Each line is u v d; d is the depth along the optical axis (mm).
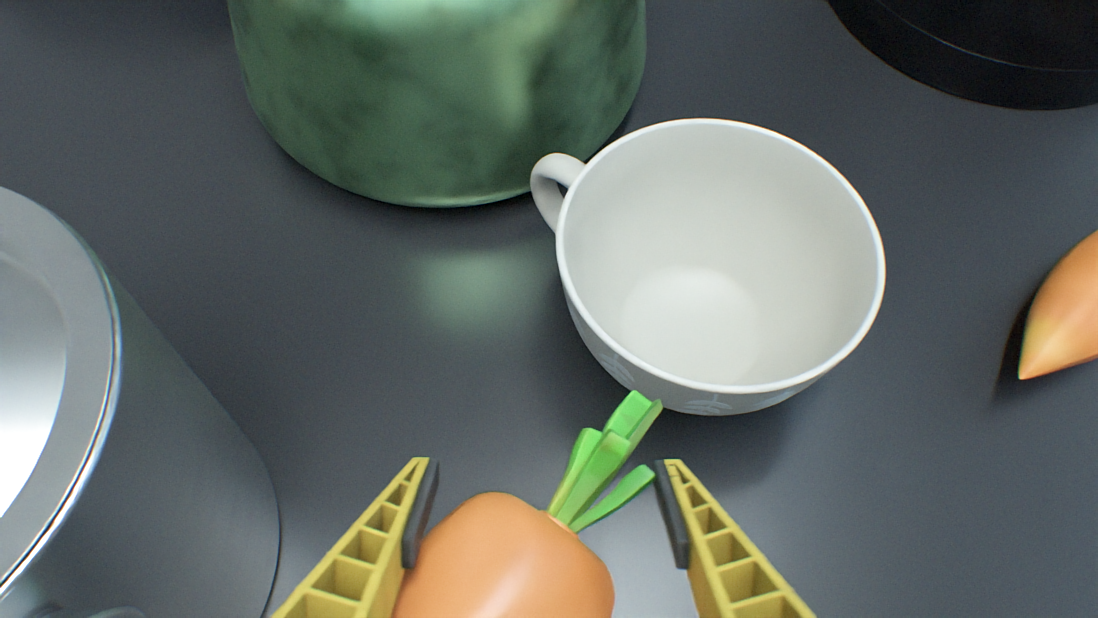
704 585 122
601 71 358
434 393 350
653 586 312
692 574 132
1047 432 348
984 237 397
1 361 202
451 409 346
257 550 289
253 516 286
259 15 325
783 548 321
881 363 362
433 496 157
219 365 354
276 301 370
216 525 252
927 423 348
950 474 337
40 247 209
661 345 356
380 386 351
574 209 313
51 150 410
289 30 318
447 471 333
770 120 432
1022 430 348
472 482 331
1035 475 338
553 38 325
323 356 357
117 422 192
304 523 321
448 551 143
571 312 301
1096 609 312
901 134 429
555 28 322
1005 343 369
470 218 395
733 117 432
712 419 347
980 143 427
